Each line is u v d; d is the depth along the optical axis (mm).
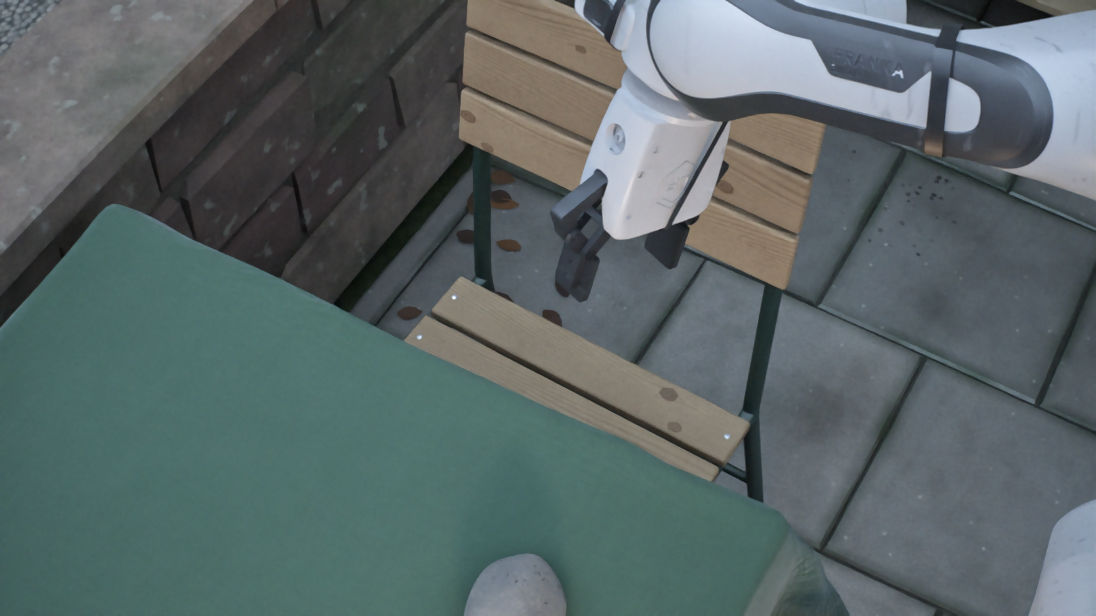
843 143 2654
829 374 2355
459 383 1458
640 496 1381
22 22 2986
